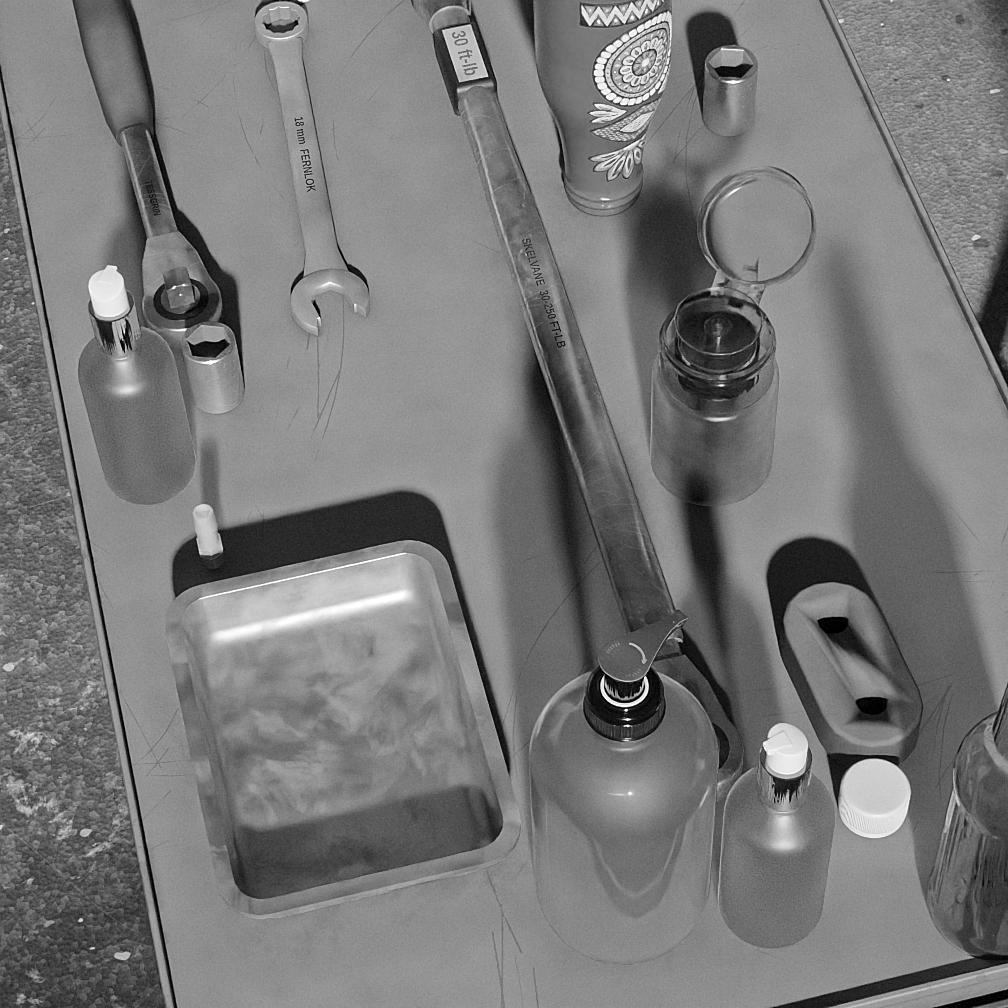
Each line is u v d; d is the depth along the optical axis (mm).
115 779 2084
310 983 1102
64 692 2133
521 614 1207
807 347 1295
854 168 1365
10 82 1421
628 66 1245
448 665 1181
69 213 1364
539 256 1306
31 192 1373
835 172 1363
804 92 1398
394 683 1186
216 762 1152
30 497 2251
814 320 1305
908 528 1229
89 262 1343
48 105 1410
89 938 2002
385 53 1425
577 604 1210
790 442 1261
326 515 1244
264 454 1267
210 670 1192
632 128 1289
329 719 1176
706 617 1203
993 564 1216
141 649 1203
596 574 1219
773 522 1234
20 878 2034
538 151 1379
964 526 1229
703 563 1221
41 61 1430
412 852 1135
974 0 2572
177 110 1405
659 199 1356
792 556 1222
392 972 1103
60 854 2045
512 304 1318
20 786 2083
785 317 1307
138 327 1170
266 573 1189
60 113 1406
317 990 1100
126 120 1373
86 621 2173
